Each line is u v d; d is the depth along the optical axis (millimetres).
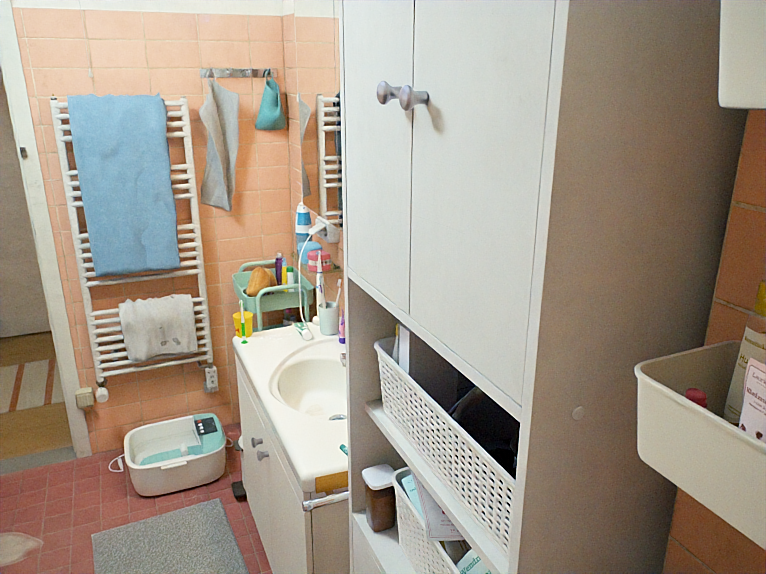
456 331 791
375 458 1302
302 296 2648
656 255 662
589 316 651
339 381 2043
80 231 2580
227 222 2807
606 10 546
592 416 699
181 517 2479
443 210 781
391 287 966
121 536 2381
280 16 2631
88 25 2372
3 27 2263
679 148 629
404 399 1086
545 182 589
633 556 812
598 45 554
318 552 1564
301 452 1528
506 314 681
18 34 2297
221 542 2351
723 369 631
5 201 3844
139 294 2753
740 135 656
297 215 2433
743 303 638
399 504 1179
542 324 628
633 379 707
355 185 1051
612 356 683
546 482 703
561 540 744
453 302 789
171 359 2899
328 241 2305
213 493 2627
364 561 1286
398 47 836
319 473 1458
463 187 729
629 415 724
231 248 2850
